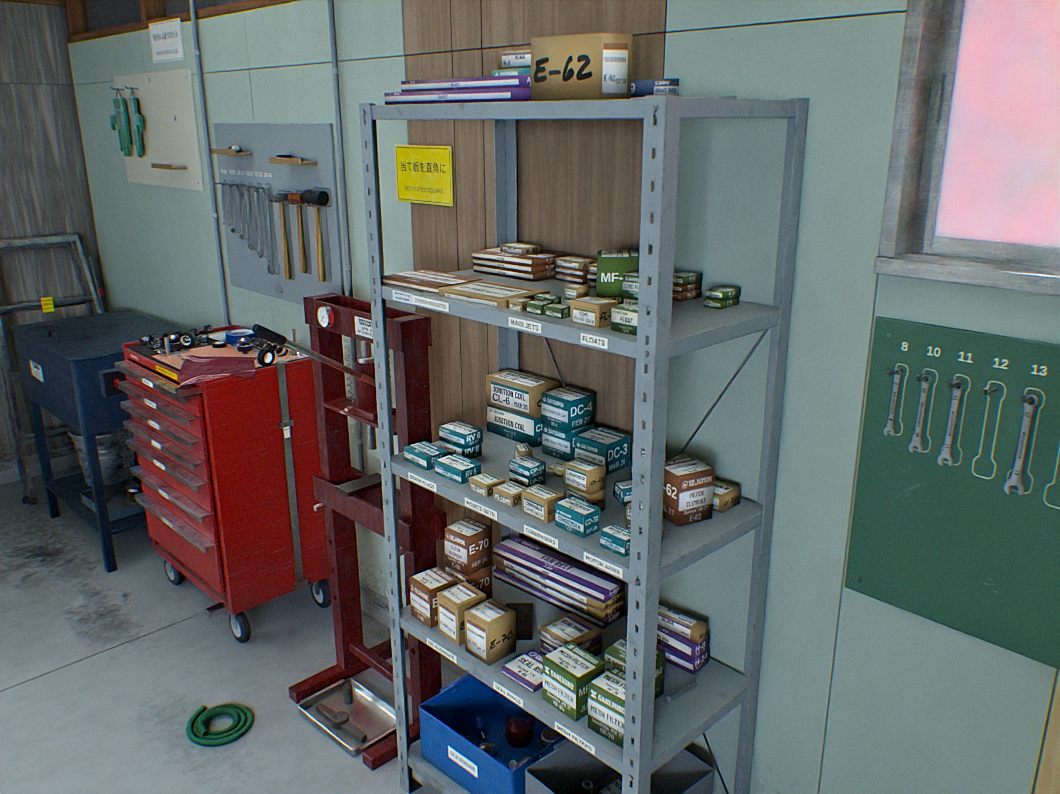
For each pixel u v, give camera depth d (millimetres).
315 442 3092
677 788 2178
